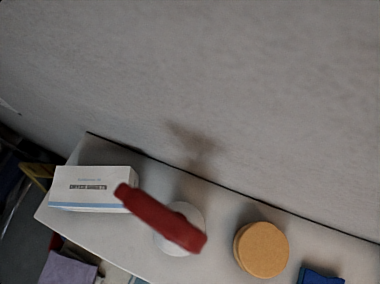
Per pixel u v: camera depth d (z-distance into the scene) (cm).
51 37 22.6
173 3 13.6
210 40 15.3
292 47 13.1
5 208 167.0
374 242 43.8
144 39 17.7
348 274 40.7
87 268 81.0
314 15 10.7
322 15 10.5
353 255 42.5
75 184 41.3
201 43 15.8
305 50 12.8
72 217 45.9
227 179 43.8
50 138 104.8
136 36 17.7
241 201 48.0
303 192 33.8
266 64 15.2
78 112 44.1
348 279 40.3
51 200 39.7
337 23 10.5
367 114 14.9
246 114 21.5
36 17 20.0
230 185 46.9
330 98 15.3
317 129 19.0
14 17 21.2
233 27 13.6
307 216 45.1
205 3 12.8
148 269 41.8
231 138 27.3
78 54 23.7
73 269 80.1
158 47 18.0
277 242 39.8
